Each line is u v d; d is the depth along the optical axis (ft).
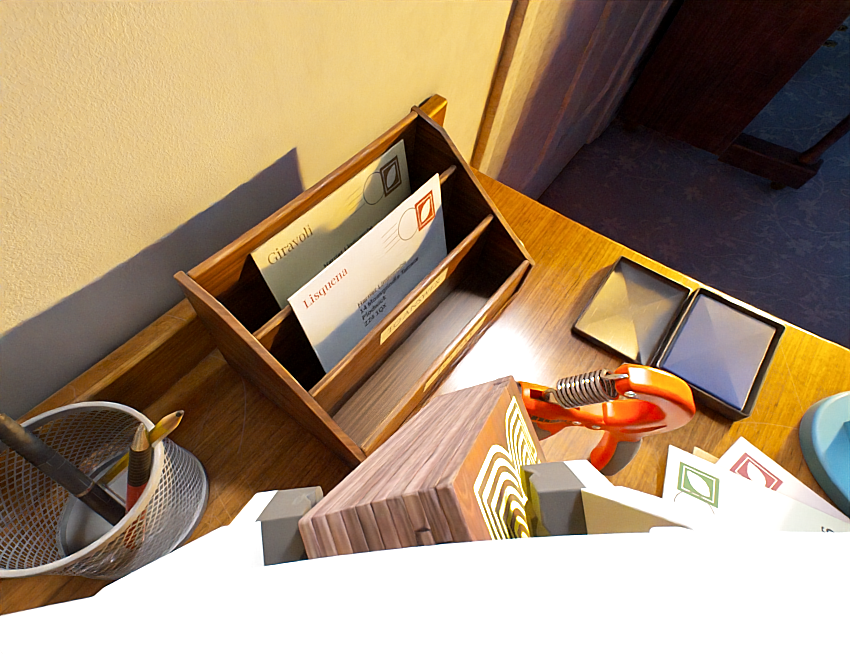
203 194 1.051
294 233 1.095
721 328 1.452
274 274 1.100
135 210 0.940
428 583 0.175
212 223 1.121
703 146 5.456
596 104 4.764
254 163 1.126
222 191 1.091
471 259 1.407
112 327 1.064
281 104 1.098
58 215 0.835
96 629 0.182
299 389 0.985
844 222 5.276
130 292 1.045
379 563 0.192
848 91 6.378
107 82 0.784
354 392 1.248
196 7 0.836
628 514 0.275
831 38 6.919
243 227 1.219
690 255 4.925
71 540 1.071
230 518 1.114
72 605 0.205
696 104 5.232
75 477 0.930
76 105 0.768
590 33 3.108
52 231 0.843
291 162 1.234
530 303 1.498
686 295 1.537
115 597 0.204
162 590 0.201
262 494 0.355
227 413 1.234
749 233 5.128
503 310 1.475
